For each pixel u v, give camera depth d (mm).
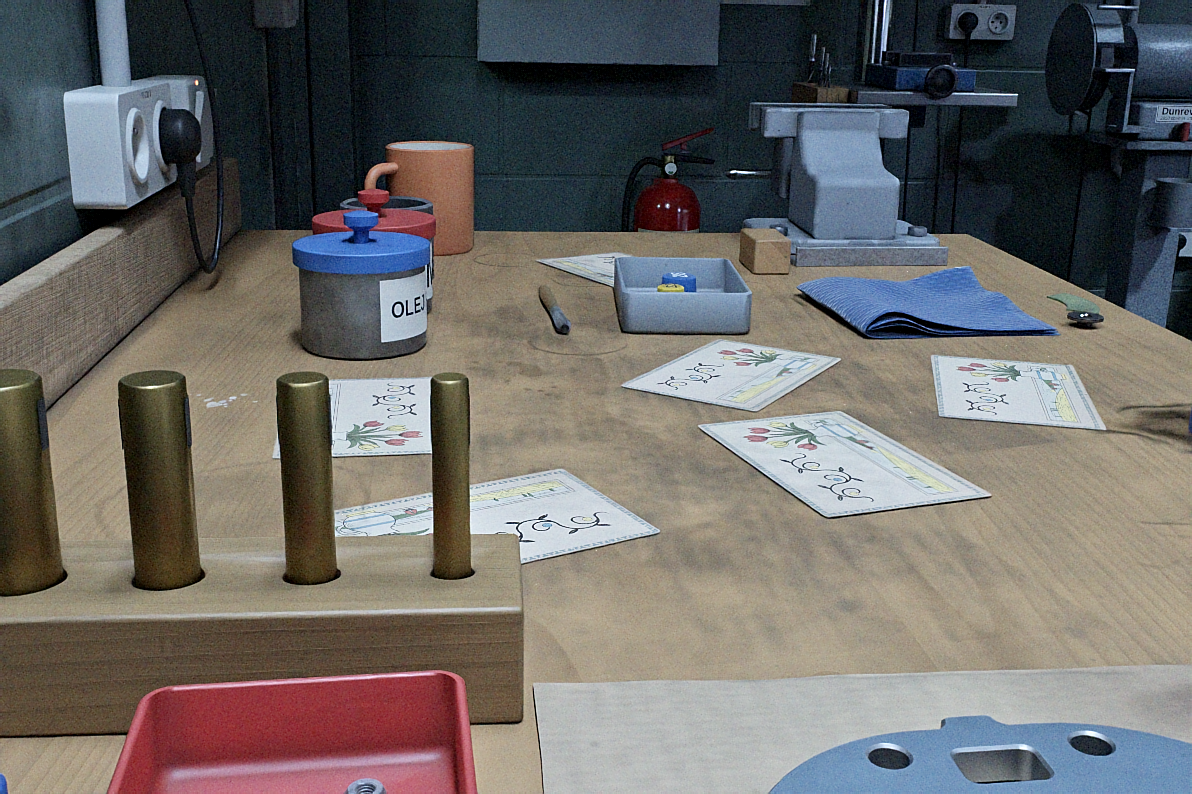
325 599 396
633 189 2885
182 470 396
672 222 2743
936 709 411
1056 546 548
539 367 802
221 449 644
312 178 2562
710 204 2910
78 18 840
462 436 401
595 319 927
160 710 362
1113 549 547
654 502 587
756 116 1299
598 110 2828
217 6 1278
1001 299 965
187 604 390
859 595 498
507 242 1219
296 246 805
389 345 809
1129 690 425
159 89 918
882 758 368
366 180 1112
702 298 880
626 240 1243
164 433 388
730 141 2873
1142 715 410
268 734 370
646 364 814
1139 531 566
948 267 1145
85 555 423
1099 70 2524
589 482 610
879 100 2317
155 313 916
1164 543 554
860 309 909
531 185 2862
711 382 774
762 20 2803
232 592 399
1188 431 705
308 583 407
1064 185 2971
